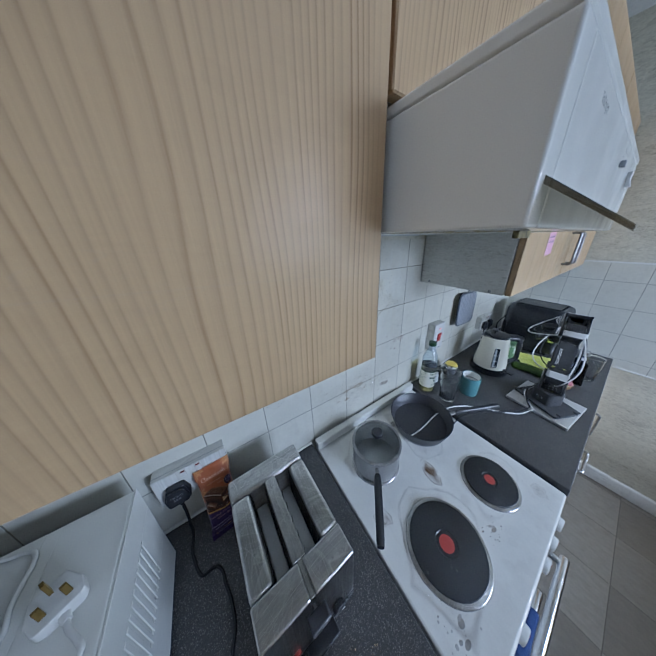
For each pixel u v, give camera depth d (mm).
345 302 253
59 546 330
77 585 278
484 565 475
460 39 238
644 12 945
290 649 324
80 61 105
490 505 583
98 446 154
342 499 596
